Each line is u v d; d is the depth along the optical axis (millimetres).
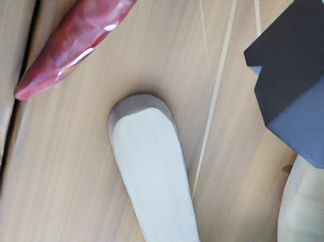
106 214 205
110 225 208
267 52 78
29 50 177
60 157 192
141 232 211
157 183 193
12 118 189
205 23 180
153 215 199
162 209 198
